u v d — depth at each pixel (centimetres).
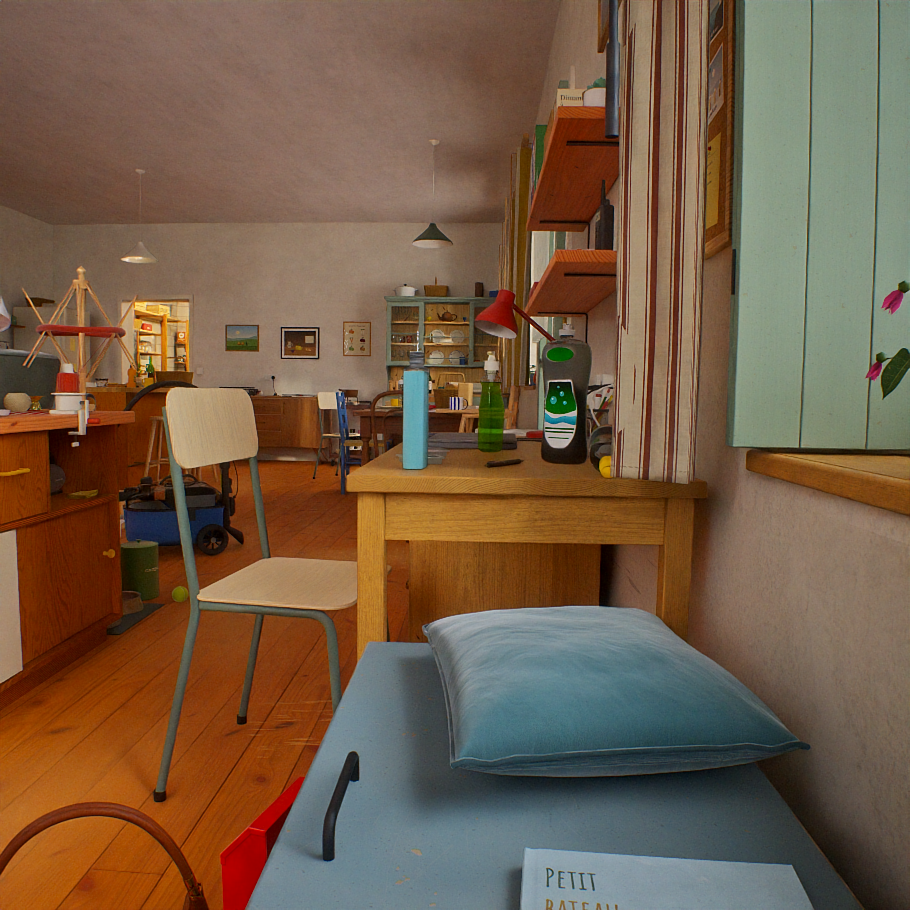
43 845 137.5
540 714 69.0
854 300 95.8
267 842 100.6
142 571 305.9
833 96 93.9
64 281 952.5
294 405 911.1
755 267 96.1
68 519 227.0
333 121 582.3
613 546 220.9
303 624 280.9
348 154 664.8
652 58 98.2
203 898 87.9
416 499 123.3
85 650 242.1
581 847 62.2
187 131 604.2
